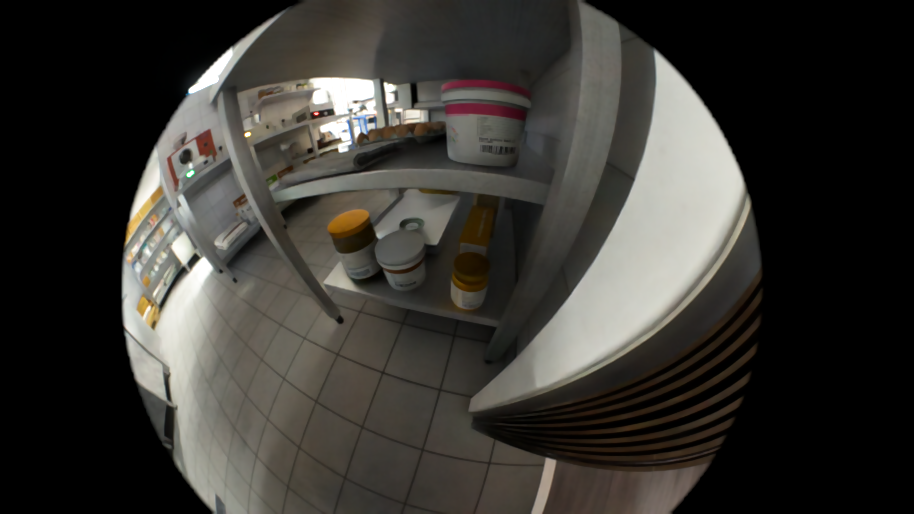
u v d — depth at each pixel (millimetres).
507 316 344
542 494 272
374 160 259
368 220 426
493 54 232
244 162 182
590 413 57
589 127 88
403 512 266
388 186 239
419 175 217
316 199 1682
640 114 55
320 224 1250
